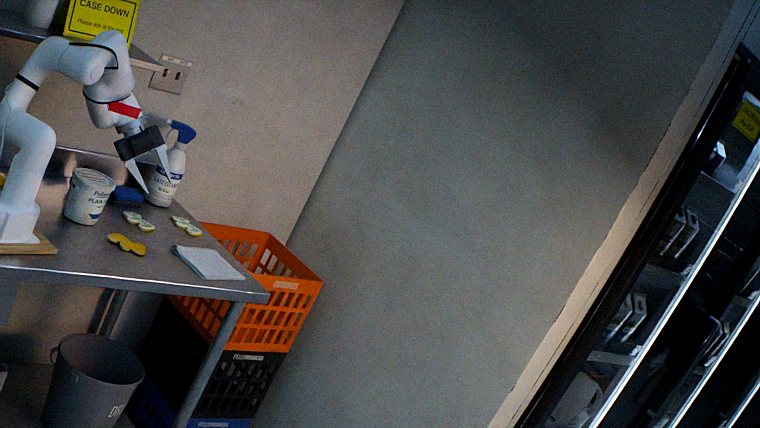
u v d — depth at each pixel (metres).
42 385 2.998
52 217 2.392
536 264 2.493
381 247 2.966
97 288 3.055
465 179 2.684
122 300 3.041
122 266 2.303
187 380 3.279
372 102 2.976
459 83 2.681
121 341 3.263
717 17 1.973
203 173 2.947
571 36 2.345
